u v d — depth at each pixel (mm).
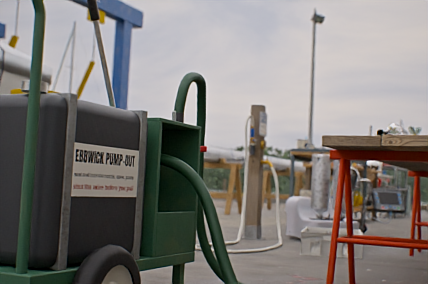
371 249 4823
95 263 1505
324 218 5235
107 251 1545
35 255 1465
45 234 1469
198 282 2749
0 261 1518
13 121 1527
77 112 1555
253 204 5260
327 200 5197
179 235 1999
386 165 11947
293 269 3364
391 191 5325
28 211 1430
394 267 3685
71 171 1529
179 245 2000
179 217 1998
